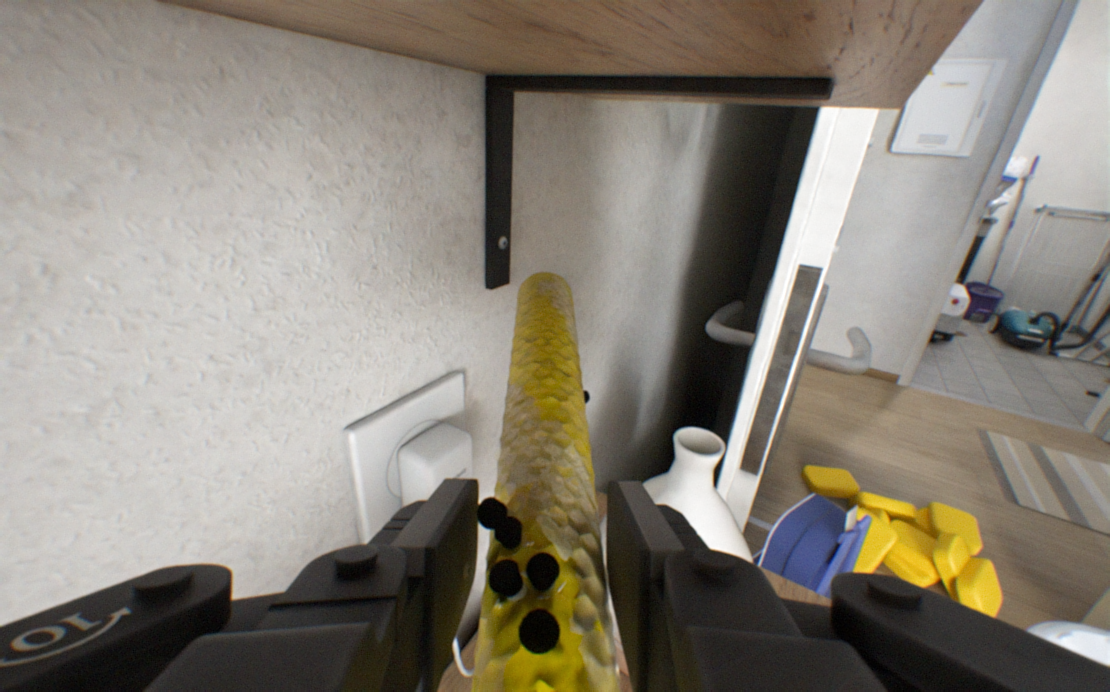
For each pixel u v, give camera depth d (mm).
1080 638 240
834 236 393
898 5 87
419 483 253
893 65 142
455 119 242
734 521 347
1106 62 3498
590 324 463
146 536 171
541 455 110
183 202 153
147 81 137
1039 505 1879
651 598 63
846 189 378
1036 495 1935
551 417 122
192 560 188
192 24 142
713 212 768
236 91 157
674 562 58
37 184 124
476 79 247
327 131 187
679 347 826
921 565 1484
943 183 2418
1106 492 1987
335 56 181
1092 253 3862
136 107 137
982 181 2338
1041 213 3933
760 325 438
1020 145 3876
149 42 135
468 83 243
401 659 55
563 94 317
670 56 156
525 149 298
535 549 89
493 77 247
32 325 131
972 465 2106
